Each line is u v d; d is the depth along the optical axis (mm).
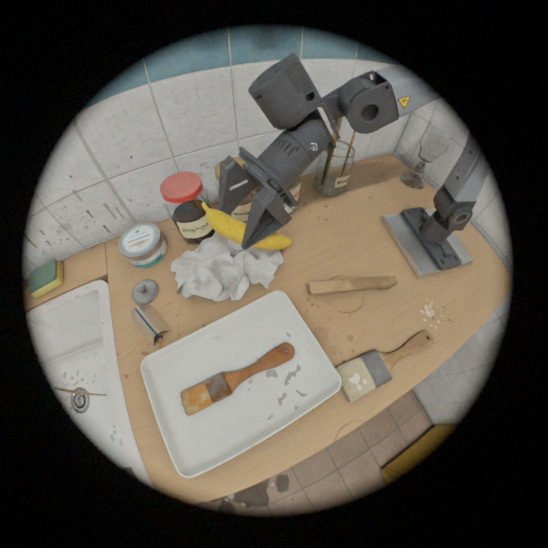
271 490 891
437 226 450
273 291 427
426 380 991
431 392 977
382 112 240
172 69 306
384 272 476
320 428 327
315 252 502
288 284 460
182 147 430
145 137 379
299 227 541
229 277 433
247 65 351
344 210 573
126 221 507
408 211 541
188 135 415
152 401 326
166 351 375
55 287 445
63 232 440
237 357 382
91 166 369
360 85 232
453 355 792
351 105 235
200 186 408
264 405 343
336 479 911
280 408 341
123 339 396
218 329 405
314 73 409
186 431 320
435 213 464
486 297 442
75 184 377
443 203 405
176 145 421
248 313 421
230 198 347
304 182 630
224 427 325
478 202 531
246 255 453
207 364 375
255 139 489
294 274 472
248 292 450
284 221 315
